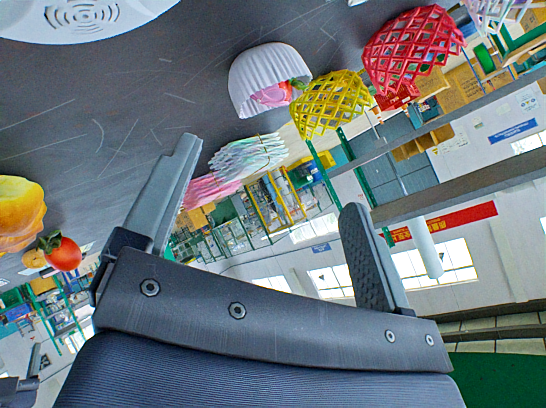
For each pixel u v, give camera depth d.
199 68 0.189
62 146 0.185
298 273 16.281
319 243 14.476
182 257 18.250
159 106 0.212
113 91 0.161
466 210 9.187
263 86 0.187
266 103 0.218
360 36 0.253
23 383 0.405
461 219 9.400
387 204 2.042
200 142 0.127
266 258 17.829
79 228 0.445
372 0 0.193
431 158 9.536
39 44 0.100
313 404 0.051
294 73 0.192
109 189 0.340
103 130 0.199
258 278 19.167
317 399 0.053
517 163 1.266
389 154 10.946
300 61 0.200
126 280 0.053
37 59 0.106
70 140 0.184
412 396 0.063
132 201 0.468
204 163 0.472
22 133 0.145
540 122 6.910
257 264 18.695
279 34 0.192
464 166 8.817
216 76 0.212
